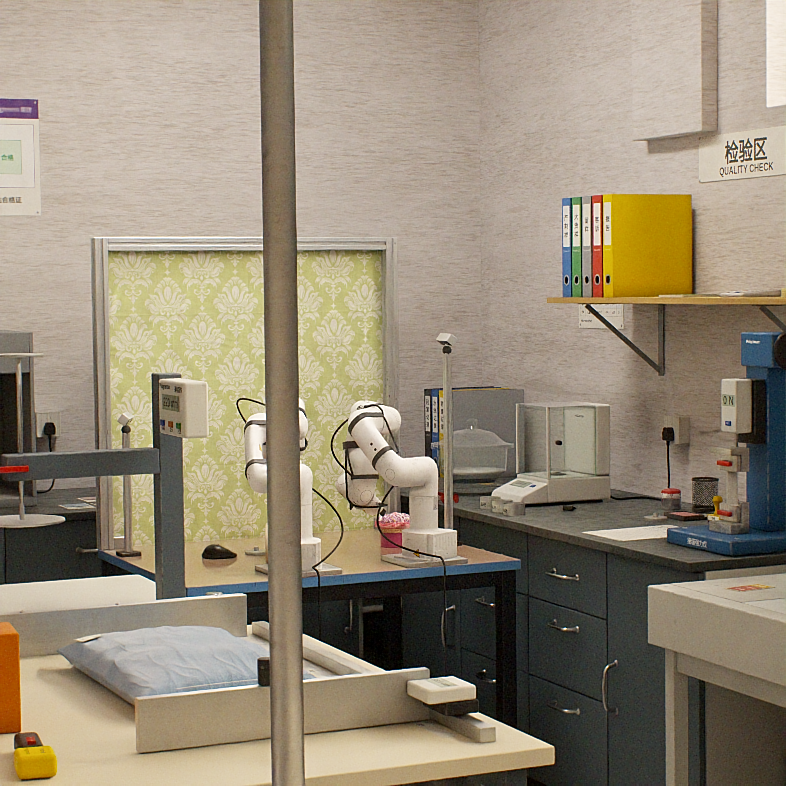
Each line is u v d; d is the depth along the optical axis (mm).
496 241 7053
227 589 4930
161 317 5681
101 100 6545
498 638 5323
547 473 5861
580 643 5218
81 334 6555
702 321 5809
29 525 4323
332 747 3037
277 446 1332
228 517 5803
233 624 3995
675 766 4468
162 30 6622
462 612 5896
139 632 3631
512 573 5304
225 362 5775
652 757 4893
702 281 5801
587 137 6411
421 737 3096
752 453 4946
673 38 5794
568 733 5299
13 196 6431
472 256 7161
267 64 1318
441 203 7097
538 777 5472
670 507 5720
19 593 4738
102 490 5587
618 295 5716
